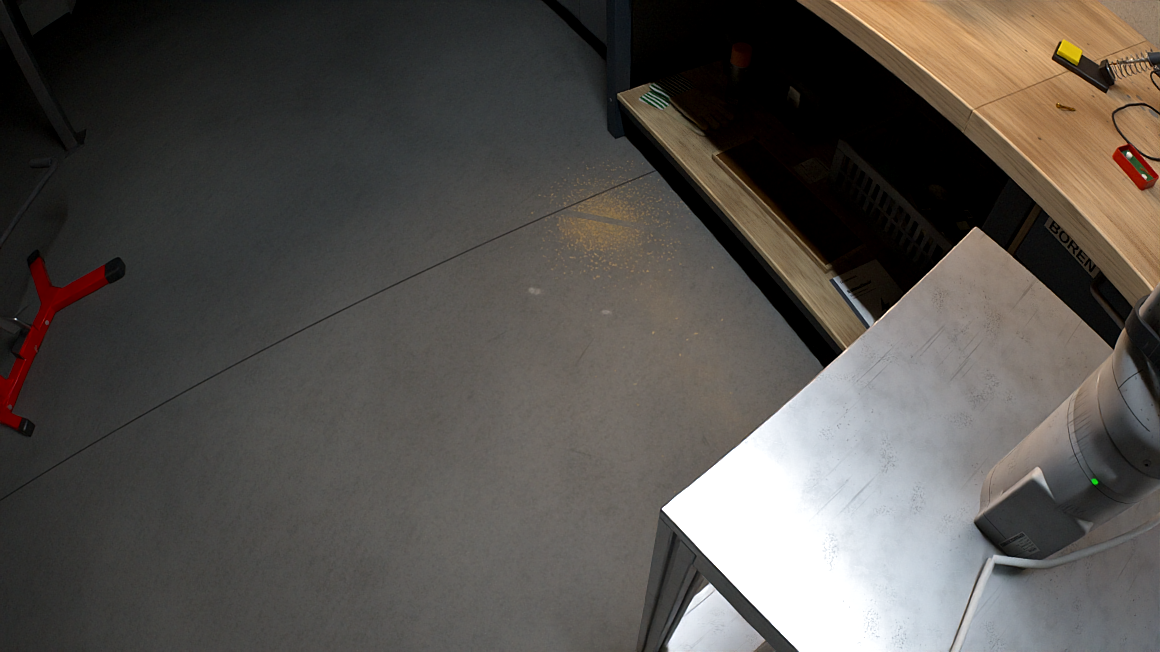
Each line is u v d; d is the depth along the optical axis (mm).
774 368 1631
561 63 2267
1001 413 527
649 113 1856
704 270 1785
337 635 1250
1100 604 430
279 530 1367
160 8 2733
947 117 862
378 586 1318
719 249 1824
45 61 2598
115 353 1597
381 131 2075
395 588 1318
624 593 1337
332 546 1358
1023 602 437
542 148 2025
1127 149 788
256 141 2068
